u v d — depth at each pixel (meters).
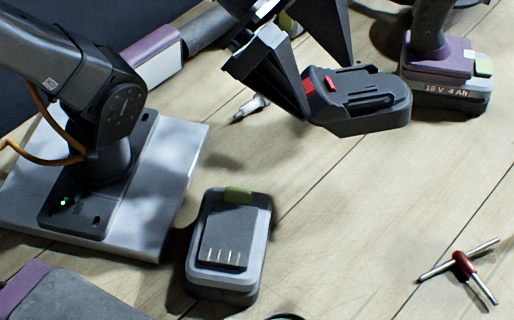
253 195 0.777
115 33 0.995
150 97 0.930
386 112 0.736
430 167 0.876
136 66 0.883
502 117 0.938
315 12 0.751
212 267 0.716
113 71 0.702
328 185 0.851
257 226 0.751
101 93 0.711
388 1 1.084
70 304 0.612
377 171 0.868
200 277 0.712
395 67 0.989
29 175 0.817
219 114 0.916
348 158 0.879
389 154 0.887
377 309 0.747
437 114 0.935
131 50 0.894
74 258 0.769
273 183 0.848
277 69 0.695
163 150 0.850
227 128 0.901
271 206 0.773
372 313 0.744
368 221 0.820
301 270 0.774
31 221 0.776
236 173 0.855
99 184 0.795
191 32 0.937
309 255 0.787
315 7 0.747
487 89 0.905
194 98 0.933
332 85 0.735
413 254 0.794
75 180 0.802
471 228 0.819
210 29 0.951
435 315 0.745
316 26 0.763
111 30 0.985
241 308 0.741
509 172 0.876
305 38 1.020
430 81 0.909
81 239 0.766
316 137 0.898
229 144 0.884
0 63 0.610
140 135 0.850
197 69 0.968
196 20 0.951
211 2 1.062
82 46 0.685
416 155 0.888
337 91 0.733
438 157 0.887
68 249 0.776
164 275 0.761
